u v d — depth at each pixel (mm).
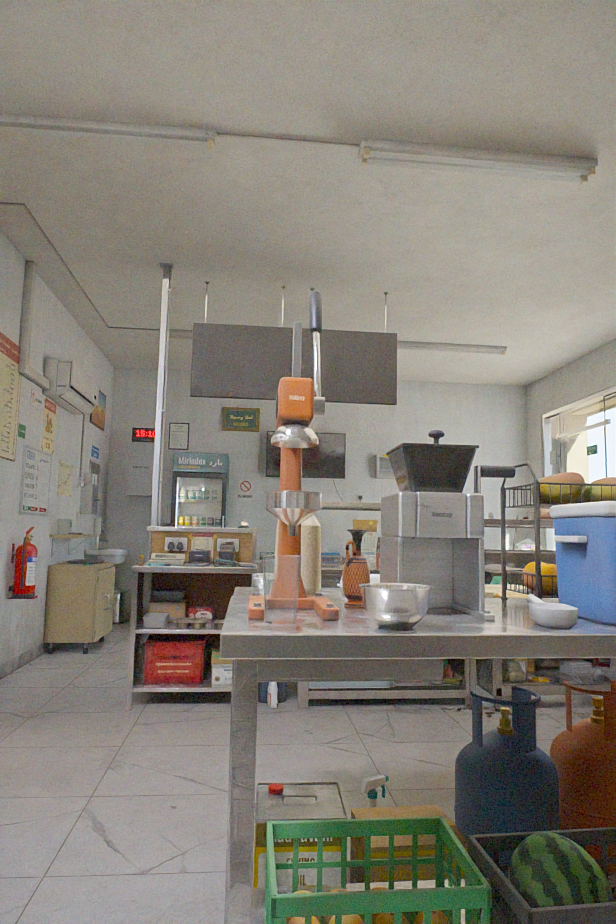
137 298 5378
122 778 2702
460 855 1281
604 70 2634
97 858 2037
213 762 2916
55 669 4757
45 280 5017
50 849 2086
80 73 2713
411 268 4666
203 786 2638
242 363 4926
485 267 4620
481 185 3535
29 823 2267
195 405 7753
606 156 3235
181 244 4343
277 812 1639
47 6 2361
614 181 3462
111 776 2721
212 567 3849
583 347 6515
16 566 4504
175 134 3061
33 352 4867
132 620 3778
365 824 1409
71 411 5823
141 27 2457
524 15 2363
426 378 7947
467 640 1040
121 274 4874
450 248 4325
